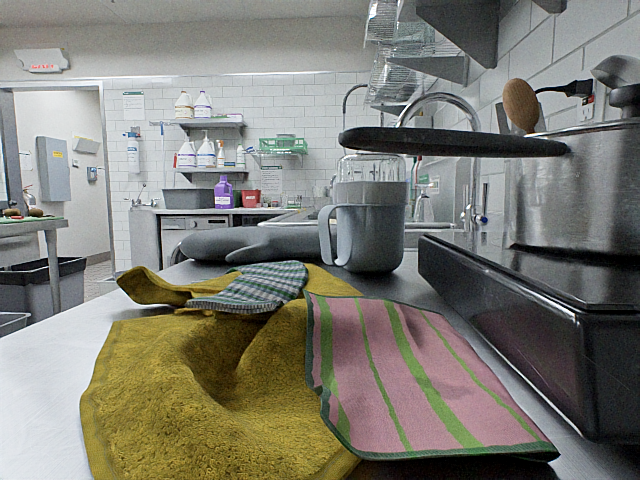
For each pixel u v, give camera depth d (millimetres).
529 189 311
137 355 251
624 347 154
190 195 3201
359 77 3619
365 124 3665
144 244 3928
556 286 189
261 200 3790
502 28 994
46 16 3520
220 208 3212
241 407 190
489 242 365
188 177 3761
